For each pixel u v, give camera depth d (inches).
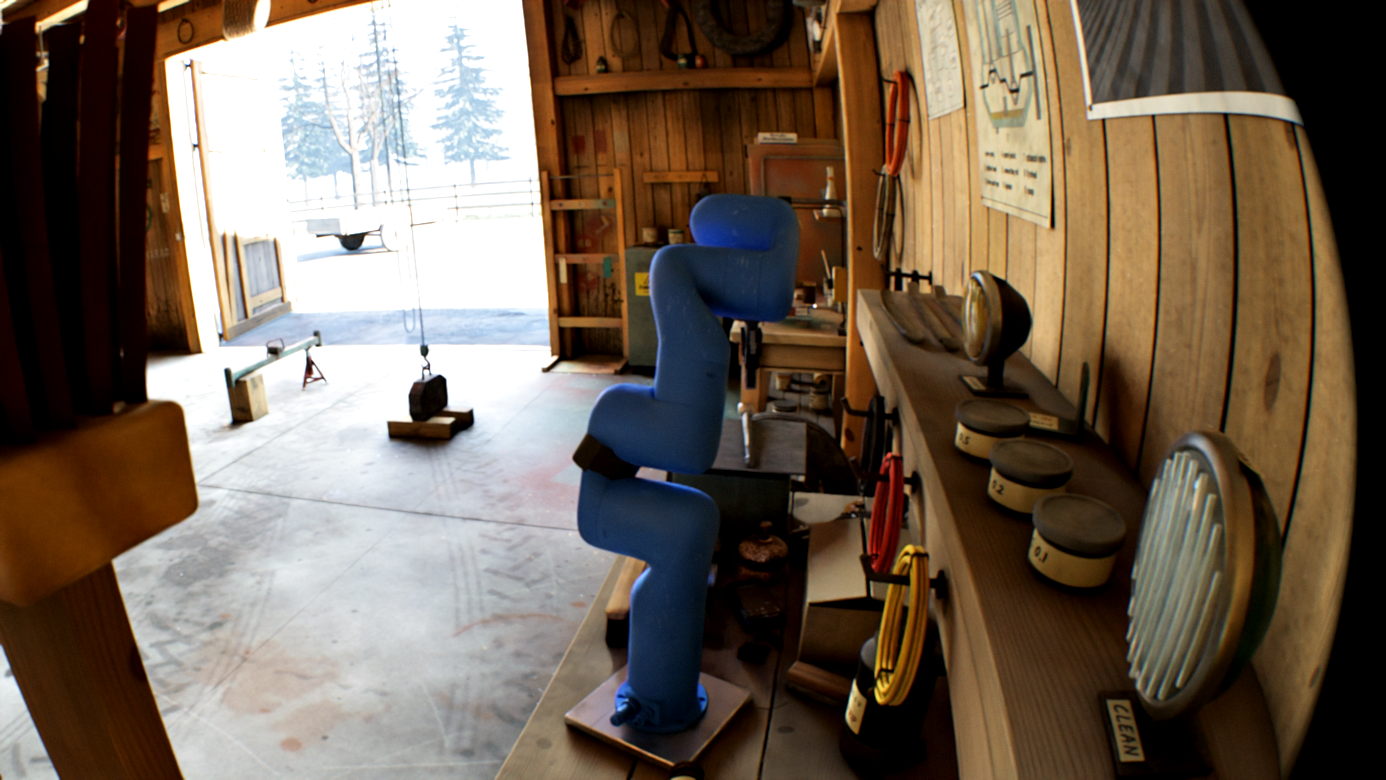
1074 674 11.62
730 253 33.73
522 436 181.66
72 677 10.83
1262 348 9.68
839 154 139.20
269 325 356.84
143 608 120.61
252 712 93.72
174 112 281.95
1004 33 29.52
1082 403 21.78
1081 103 21.24
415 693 95.39
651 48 206.56
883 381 37.15
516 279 417.39
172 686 99.74
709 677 39.67
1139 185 17.11
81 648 10.42
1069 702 10.95
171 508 6.45
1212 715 8.36
